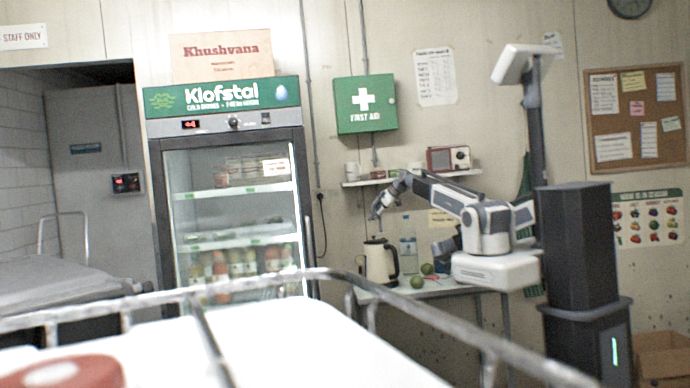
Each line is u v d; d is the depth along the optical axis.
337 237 2.749
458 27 2.759
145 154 2.657
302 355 0.888
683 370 2.588
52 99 4.514
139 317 4.639
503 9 2.774
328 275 1.410
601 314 1.639
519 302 2.840
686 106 2.854
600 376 1.636
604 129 2.829
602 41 2.822
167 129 2.017
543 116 2.812
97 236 4.585
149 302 1.299
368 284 1.216
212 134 2.033
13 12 2.583
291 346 0.937
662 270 2.896
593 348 1.623
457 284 2.405
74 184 4.554
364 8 2.716
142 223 4.611
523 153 2.811
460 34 2.761
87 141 4.549
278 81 2.043
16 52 2.591
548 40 2.797
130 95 4.563
